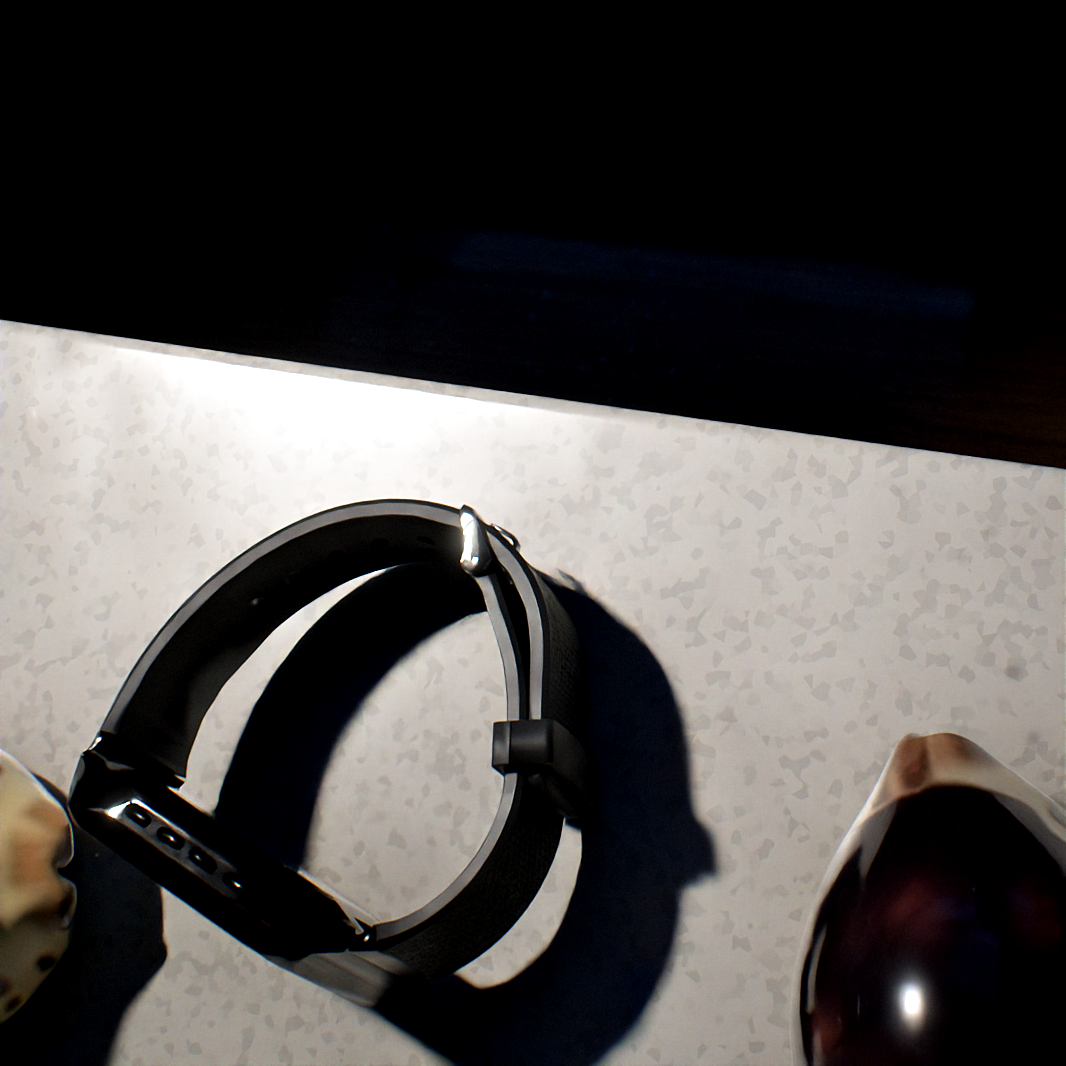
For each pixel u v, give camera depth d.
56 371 0.393
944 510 0.332
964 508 0.331
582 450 0.354
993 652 0.323
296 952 0.303
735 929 0.324
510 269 1.358
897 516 0.334
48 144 1.506
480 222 1.374
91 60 1.515
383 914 0.343
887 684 0.327
